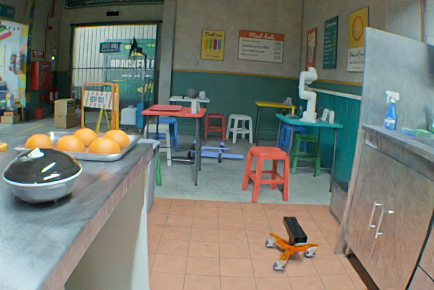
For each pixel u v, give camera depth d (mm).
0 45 6025
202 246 2052
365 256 1592
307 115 3036
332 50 3818
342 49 3506
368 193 1660
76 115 6013
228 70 5467
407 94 1708
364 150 1751
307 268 1818
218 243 2103
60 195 407
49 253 287
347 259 1904
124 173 564
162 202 2728
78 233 339
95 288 925
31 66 6422
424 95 1706
